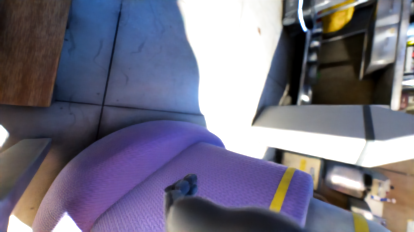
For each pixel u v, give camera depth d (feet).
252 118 3.496
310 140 2.678
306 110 3.089
